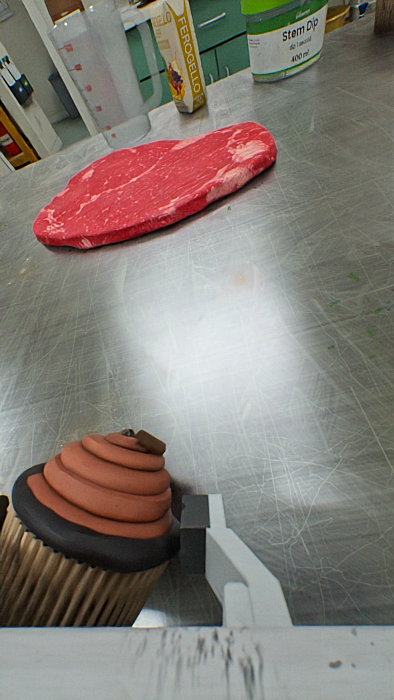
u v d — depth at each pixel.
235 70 1.315
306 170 0.227
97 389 0.169
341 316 0.147
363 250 0.166
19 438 0.167
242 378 0.145
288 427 0.125
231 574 0.067
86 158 0.404
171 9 0.298
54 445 0.157
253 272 0.183
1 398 0.190
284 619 0.054
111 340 0.188
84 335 0.199
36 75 3.955
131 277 0.219
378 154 0.211
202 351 0.161
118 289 0.216
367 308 0.145
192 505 0.087
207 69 1.298
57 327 0.213
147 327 0.185
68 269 0.254
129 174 0.284
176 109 0.403
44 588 0.069
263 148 0.233
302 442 0.120
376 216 0.178
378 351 0.132
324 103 0.280
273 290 0.170
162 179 0.257
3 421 0.178
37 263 0.277
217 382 0.148
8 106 2.828
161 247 0.229
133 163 0.294
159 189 0.249
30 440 0.164
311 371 0.136
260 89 0.350
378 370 0.127
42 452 0.157
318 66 0.335
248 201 0.228
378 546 0.096
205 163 0.246
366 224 0.177
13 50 3.726
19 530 0.074
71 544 0.068
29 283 0.261
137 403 0.156
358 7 1.292
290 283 0.169
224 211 0.230
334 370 0.133
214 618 0.098
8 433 0.171
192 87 0.352
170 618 0.102
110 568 0.070
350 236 0.175
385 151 0.211
